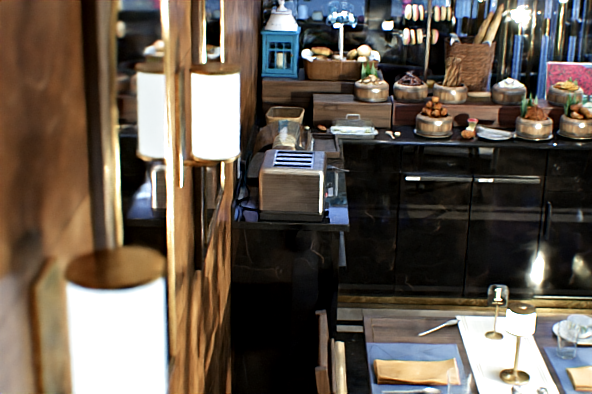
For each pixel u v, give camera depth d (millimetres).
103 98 1319
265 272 3894
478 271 5278
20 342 1039
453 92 5255
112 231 1403
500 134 5072
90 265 1099
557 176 5103
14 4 989
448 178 5083
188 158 2444
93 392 1099
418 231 5210
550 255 5243
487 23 5455
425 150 5069
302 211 3831
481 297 5325
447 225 5197
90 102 1315
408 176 5084
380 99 5215
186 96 2374
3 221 971
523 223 5188
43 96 1105
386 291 5322
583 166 5084
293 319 3957
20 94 1017
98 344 1078
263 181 3800
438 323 3445
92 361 1087
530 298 5323
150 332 1096
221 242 3444
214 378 3307
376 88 5187
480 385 3034
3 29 956
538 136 5039
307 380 4043
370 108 5213
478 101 5363
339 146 4886
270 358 4014
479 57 5411
